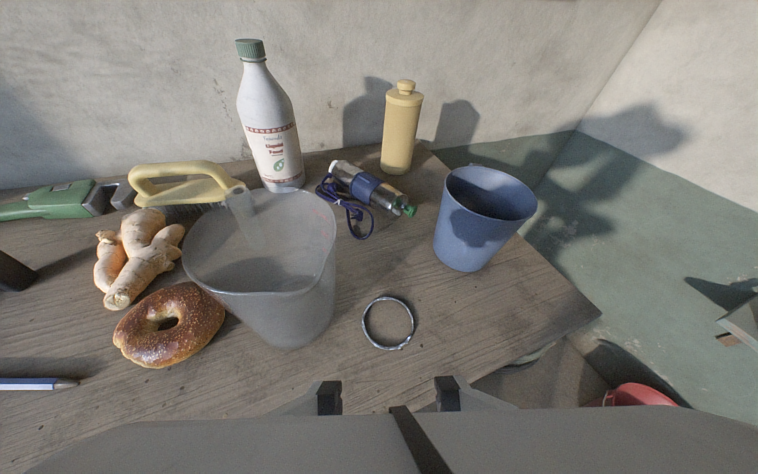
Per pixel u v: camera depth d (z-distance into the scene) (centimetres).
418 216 43.3
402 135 46.0
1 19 31.2
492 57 59.5
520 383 99.6
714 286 68.4
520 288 33.7
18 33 32.4
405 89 41.6
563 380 101.3
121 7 34.0
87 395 22.5
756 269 61.3
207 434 7.1
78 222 37.6
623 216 84.3
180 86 42.2
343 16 43.6
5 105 36.4
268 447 6.4
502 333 29.0
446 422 7.0
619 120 79.8
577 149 93.1
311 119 54.1
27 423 20.9
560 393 97.9
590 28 63.9
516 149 87.7
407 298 31.6
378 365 25.7
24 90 36.1
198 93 43.7
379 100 56.7
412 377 25.1
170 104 43.4
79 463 6.3
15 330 26.1
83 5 32.8
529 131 83.5
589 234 95.6
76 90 38.0
